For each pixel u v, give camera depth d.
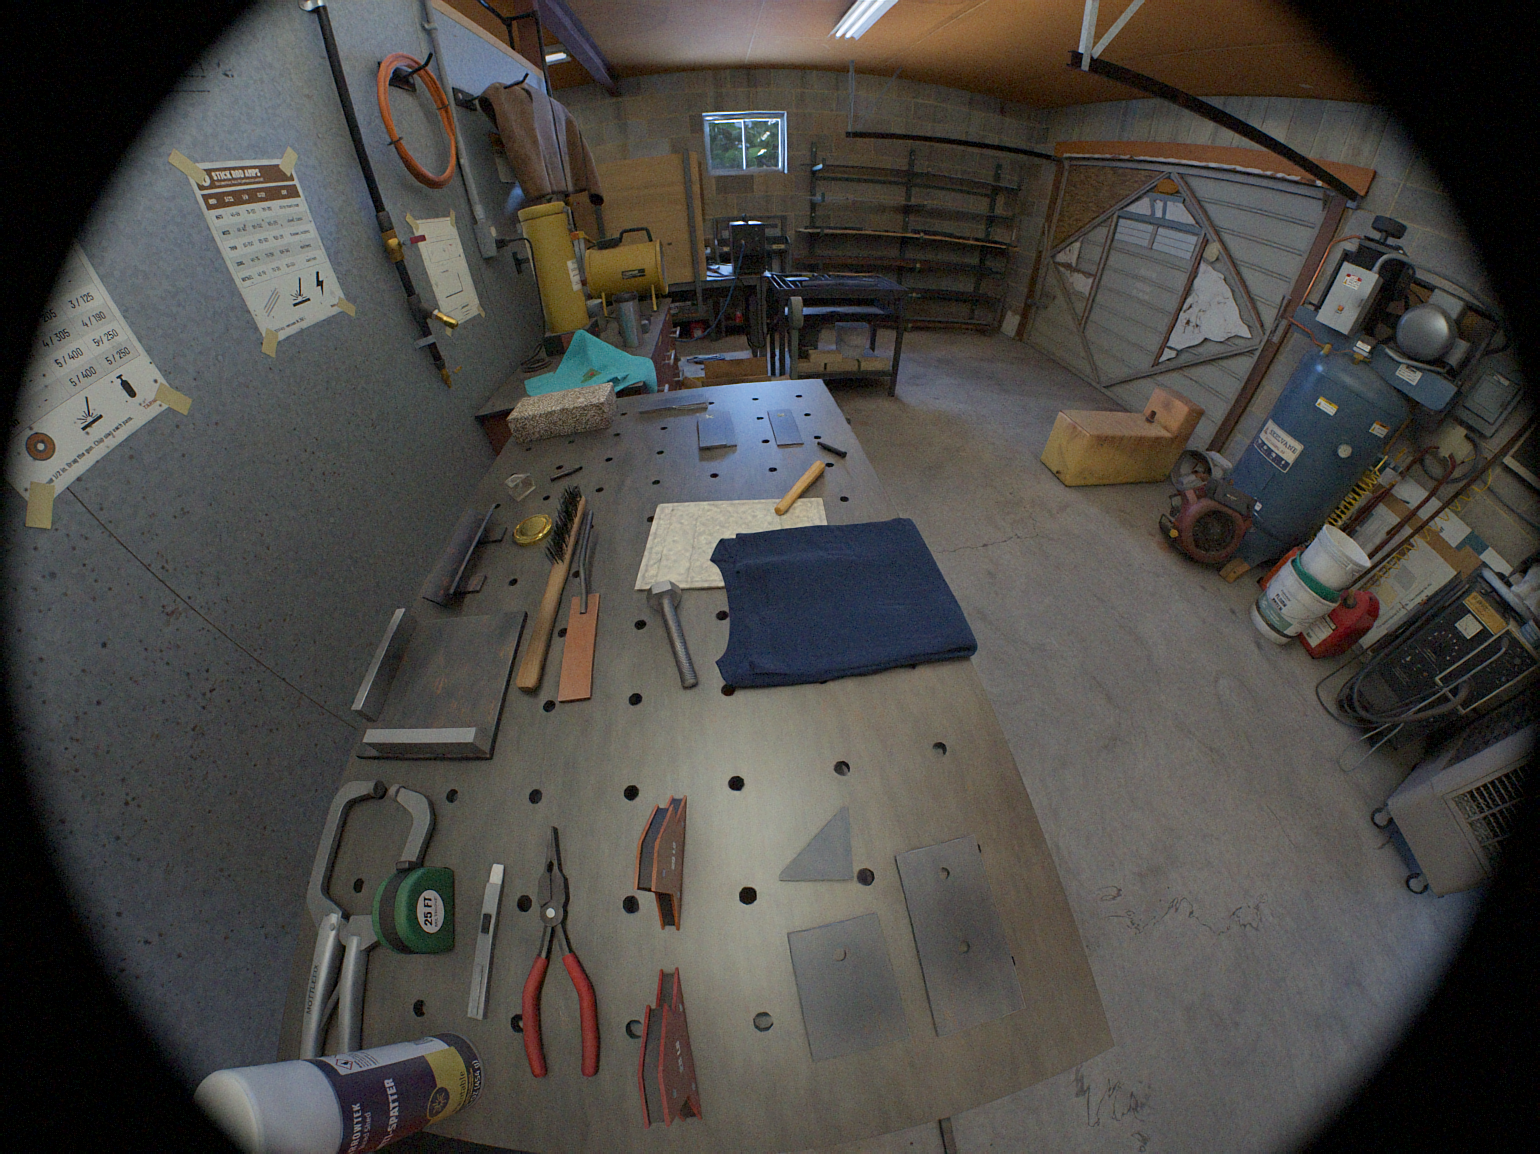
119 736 0.179
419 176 0.597
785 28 1.762
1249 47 0.735
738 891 0.310
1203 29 0.784
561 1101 0.187
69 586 0.146
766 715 0.422
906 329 4.259
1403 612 1.108
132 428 0.204
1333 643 1.225
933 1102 0.190
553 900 0.288
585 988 0.243
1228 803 0.995
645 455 0.768
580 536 0.616
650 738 0.405
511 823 0.339
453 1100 0.155
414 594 0.731
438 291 0.779
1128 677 1.376
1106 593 1.668
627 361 1.150
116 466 0.191
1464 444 0.750
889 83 2.449
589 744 0.399
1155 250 2.353
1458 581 0.652
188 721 0.261
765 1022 0.247
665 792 0.368
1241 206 1.554
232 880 0.259
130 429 0.202
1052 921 0.272
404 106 0.511
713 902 0.303
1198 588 1.668
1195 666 1.377
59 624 0.134
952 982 0.247
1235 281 1.799
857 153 3.183
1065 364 3.738
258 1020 0.210
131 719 0.196
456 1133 0.154
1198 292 2.110
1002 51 1.738
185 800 0.235
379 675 0.407
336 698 0.501
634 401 0.946
